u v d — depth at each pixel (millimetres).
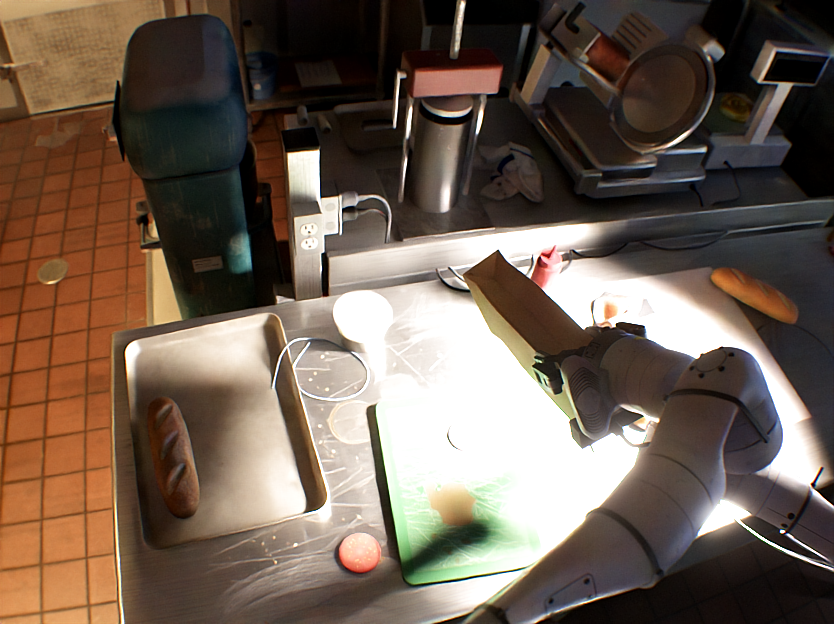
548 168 1733
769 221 1652
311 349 1283
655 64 1575
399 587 997
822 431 1241
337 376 1247
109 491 1972
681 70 1503
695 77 1466
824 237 1677
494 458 1144
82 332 2364
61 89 3214
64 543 1844
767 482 650
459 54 1286
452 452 1146
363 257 1349
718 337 1387
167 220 1329
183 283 1491
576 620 1825
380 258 1366
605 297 1405
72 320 2396
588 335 784
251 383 1219
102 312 2433
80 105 3332
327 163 1668
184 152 1204
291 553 1019
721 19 3968
